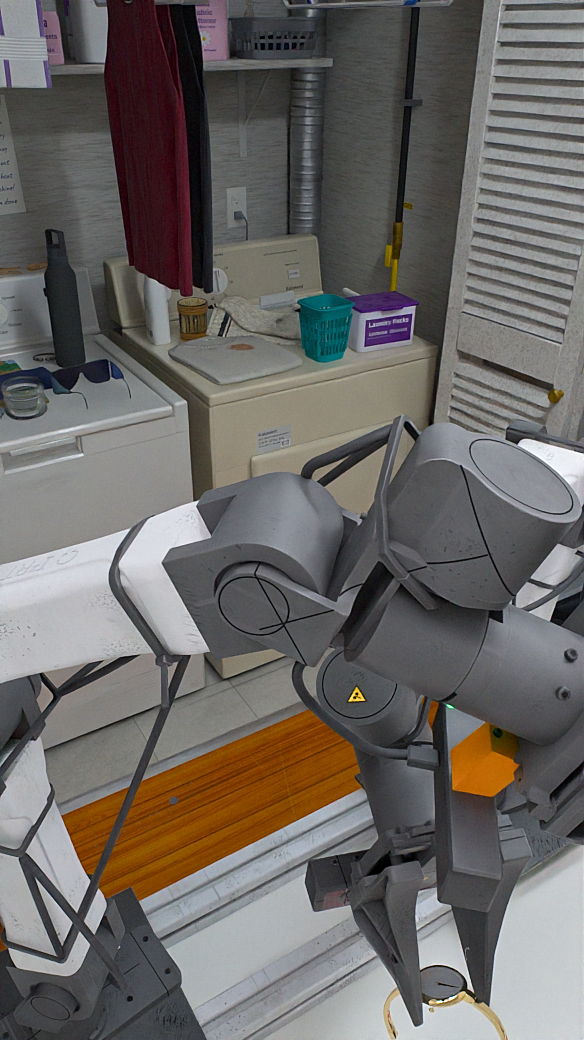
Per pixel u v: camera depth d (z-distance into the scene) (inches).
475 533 12.32
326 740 85.14
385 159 87.74
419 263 87.73
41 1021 24.45
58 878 22.02
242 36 80.45
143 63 57.70
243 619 13.74
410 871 18.27
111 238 91.68
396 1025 29.36
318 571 13.52
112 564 14.67
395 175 87.07
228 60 78.35
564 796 14.74
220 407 73.01
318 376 76.85
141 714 88.45
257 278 93.84
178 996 28.48
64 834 22.46
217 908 32.59
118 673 82.54
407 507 12.77
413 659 13.92
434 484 12.43
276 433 77.71
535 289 67.17
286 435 78.46
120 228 91.65
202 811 77.52
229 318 85.87
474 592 12.87
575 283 63.79
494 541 12.26
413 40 77.34
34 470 66.69
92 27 71.44
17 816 20.04
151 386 74.05
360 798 36.02
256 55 79.76
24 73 55.25
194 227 62.73
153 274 67.36
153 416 69.38
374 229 92.79
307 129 92.91
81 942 23.34
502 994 30.29
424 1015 29.66
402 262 90.15
